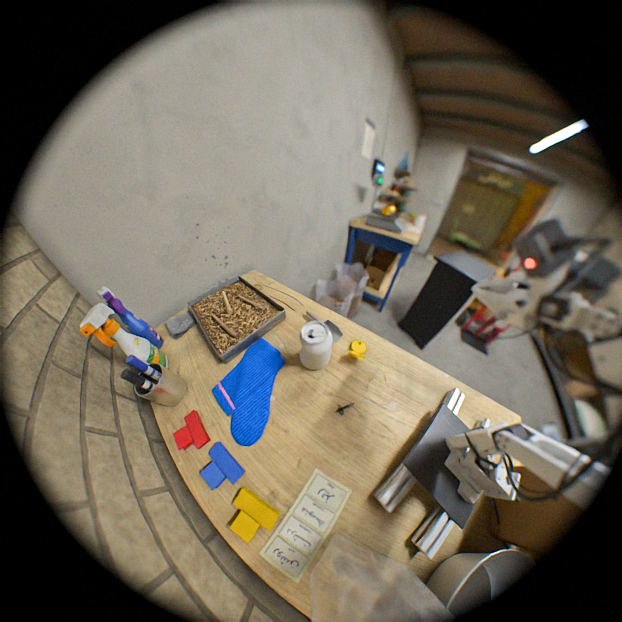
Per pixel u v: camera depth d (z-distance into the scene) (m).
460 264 0.880
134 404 0.205
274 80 0.258
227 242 0.519
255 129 0.345
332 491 0.176
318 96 0.392
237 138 0.327
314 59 0.259
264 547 0.110
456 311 0.914
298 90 0.329
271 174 0.501
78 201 0.121
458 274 0.831
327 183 0.779
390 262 1.657
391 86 0.607
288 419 0.262
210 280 0.534
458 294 0.870
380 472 0.196
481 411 0.250
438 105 0.955
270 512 0.144
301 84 0.316
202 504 0.139
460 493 0.130
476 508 0.122
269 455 0.214
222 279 0.578
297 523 0.140
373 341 0.403
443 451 0.185
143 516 0.070
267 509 0.146
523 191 2.290
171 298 0.429
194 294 0.500
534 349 1.238
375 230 1.137
